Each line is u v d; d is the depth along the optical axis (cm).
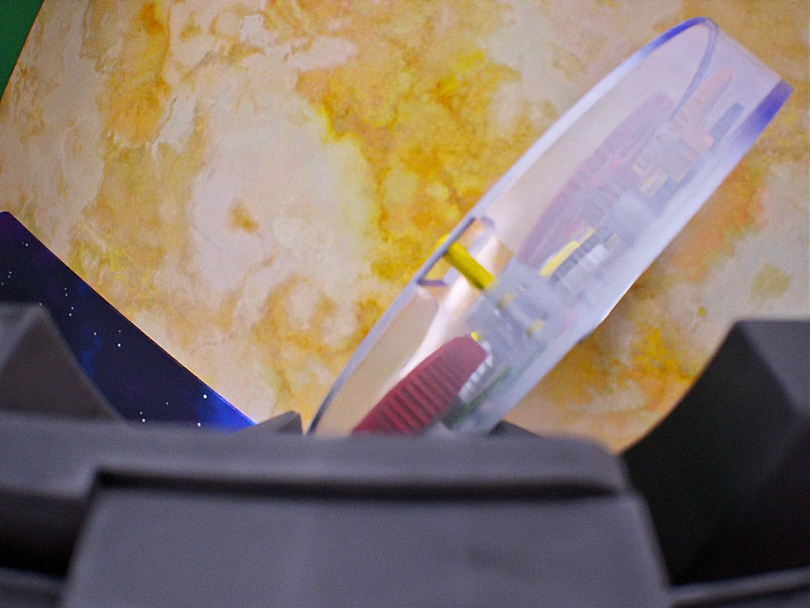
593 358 28.2
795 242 25.0
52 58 39.6
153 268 36.5
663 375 27.2
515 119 29.0
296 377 33.4
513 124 29.1
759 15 24.9
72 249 38.9
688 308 26.7
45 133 39.8
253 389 34.3
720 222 26.1
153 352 36.3
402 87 30.8
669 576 5.2
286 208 33.2
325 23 32.2
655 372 27.3
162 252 36.2
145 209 36.6
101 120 37.8
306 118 32.7
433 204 30.5
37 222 40.2
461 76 29.8
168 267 36.1
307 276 33.0
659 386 27.3
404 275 31.2
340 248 32.3
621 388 27.8
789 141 24.8
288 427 13.2
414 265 31.0
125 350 37.1
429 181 30.6
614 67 27.4
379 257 31.6
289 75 33.0
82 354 38.5
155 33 36.2
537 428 29.2
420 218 30.8
